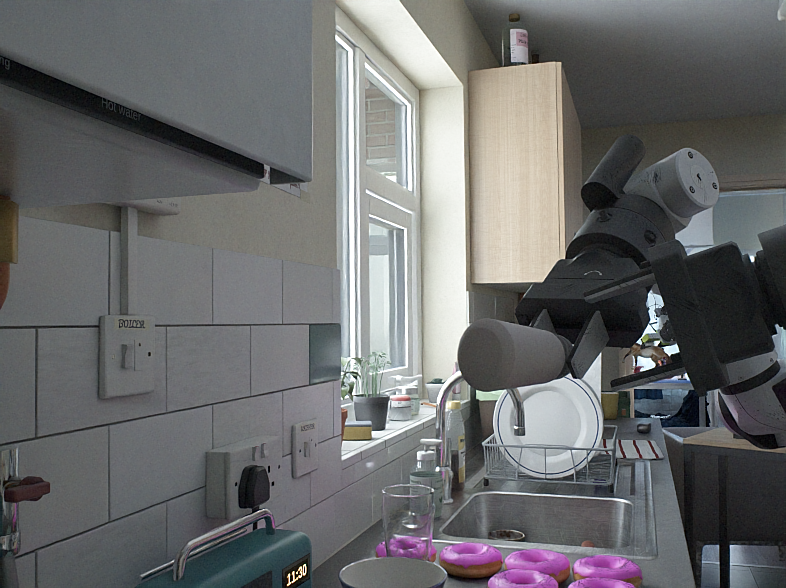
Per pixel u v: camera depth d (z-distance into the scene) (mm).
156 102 365
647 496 1731
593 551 1323
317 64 1334
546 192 2443
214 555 833
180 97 384
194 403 930
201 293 950
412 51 2155
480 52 2767
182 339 909
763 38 2855
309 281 1264
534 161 2459
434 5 2135
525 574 1124
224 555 833
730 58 3078
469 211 2522
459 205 2461
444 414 1709
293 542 898
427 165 2500
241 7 446
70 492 722
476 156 2520
